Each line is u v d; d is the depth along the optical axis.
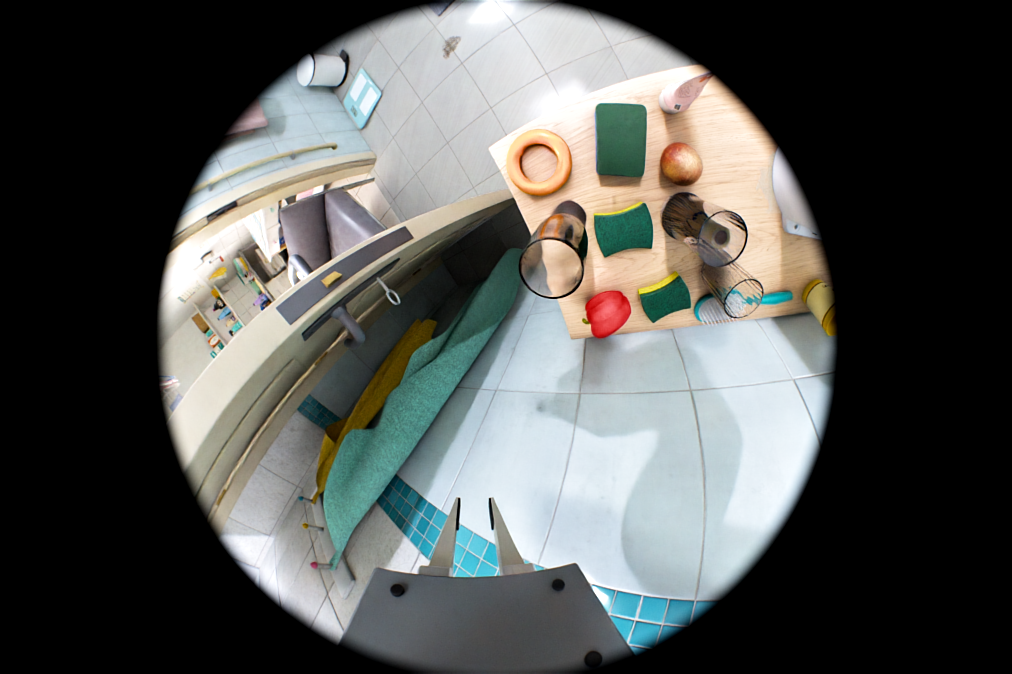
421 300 1.201
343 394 0.762
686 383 0.241
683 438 0.192
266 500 0.359
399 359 0.719
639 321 0.346
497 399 0.441
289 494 0.449
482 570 0.181
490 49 0.350
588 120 0.160
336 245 0.929
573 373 0.390
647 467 0.197
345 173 0.805
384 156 0.871
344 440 0.322
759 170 0.080
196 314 0.774
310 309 0.136
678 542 0.109
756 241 0.140
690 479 0.152
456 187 0.935
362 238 0.882
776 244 0.118
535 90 0.468
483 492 0.286
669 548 0.110
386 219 1.245
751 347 0.191
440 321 1.069
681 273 0.246
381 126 0.717
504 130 0.644
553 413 0.345
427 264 1.254
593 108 0.145
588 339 0.437
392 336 1.017
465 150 0.764
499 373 0.506
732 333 0.231
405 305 1.101
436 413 0.462
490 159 0.770
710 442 0.164
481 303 0.725
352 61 0.362
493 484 0.290
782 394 0.117
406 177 0.957
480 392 0.486
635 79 0.094
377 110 0.637
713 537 0.087
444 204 1.036
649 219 0.203
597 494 0.207
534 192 0.249
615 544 0.148
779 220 0.096
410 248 0.257
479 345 0.579
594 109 0.145
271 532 0.316
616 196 0.220
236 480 0.284
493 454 0.337
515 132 0.204
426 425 0.434
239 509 0.250
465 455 0.362
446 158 0.819
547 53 0.324
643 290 0.294
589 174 0.214
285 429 0.517
